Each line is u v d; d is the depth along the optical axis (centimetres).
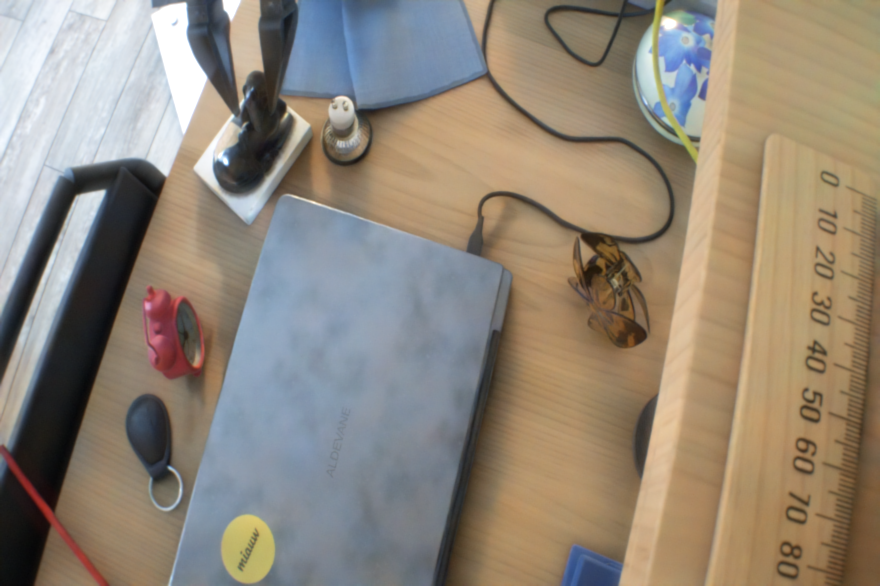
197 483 54.5
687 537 14.5
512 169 64.0
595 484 56.7
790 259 15.8
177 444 57.5
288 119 62.6
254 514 53.9
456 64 66.8
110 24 156.4
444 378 56.8
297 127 63.5
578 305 60.7
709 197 16.9
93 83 152.0
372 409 56.1
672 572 14.3
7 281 139.4
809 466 14.5
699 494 14.7
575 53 67.3
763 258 15.8
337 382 56.7
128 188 61.6
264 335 57.7
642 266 61.6
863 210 16.2
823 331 15.4
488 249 62.0
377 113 65.6
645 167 64.1
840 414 14.8
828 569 13.9
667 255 61.9
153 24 156.0
